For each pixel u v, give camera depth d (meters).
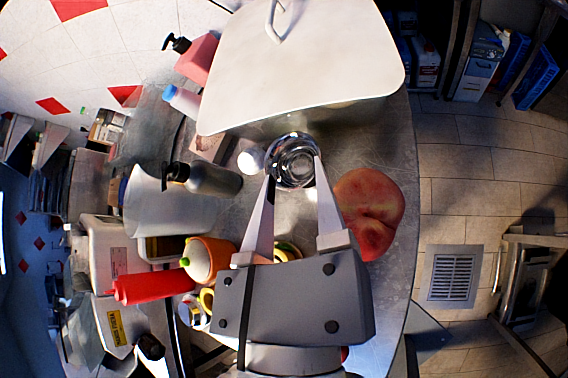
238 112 0.208
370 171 0.171
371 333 0.082
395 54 0.130
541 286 0.338
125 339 0.280
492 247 0.648
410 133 0.211
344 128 0.254
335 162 0.256
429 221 0.851
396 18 0.704
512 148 0.594
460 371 0.575
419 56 0.603
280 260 0.248
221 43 0.258
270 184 0.187
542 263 0.352
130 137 0.701
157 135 0.527
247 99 0.204
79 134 0.828
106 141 0.715
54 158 1.001
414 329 0.791
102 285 0.265
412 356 0.632
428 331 0.749
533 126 0.478
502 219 0.629
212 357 0.545
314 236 0.260
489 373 0.443
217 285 0.120
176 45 0.242
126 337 0.285
